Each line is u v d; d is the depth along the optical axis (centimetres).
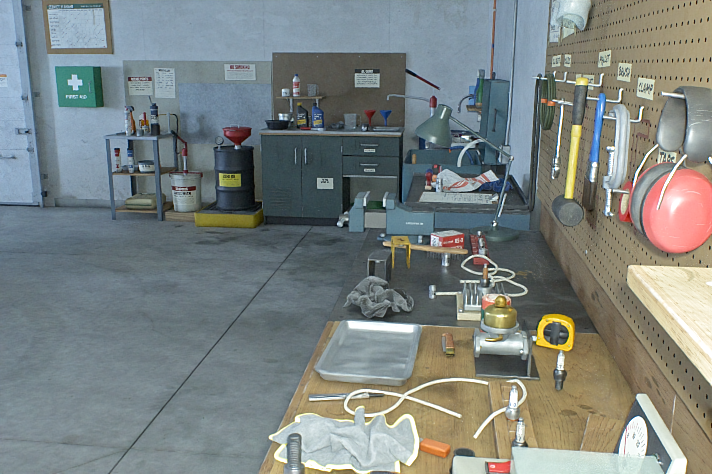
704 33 90.9
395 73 664.6
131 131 661.6
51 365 350.5
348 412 118.4
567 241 194.8
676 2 102.4
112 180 670.8
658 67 110.0
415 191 294.2
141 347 373.3
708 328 48.3
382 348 144.7
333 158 634.3
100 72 700.8
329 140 630.8
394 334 152.3
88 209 728.5
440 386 128.6
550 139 217.3
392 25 656.4
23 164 730.8
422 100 669.4
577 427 114.1
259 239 605.8
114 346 374.5
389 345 146.3
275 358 359.9
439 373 134.0
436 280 192.1
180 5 676.5
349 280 191.8
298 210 650.1
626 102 128.5
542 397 124.4
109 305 438.2
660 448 77.2
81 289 469.2
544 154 229.0
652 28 113.9
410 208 234.5
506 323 132.4
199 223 651.1
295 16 665.5
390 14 654.2
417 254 218.5
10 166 733.2
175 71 691.3
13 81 710.2
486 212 261.0
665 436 77.7
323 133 628.4
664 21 107.7
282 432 111.0
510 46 419.5
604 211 125.4
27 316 418.5
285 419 116.4
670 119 85.6
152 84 697.4
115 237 610.8
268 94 685.1
